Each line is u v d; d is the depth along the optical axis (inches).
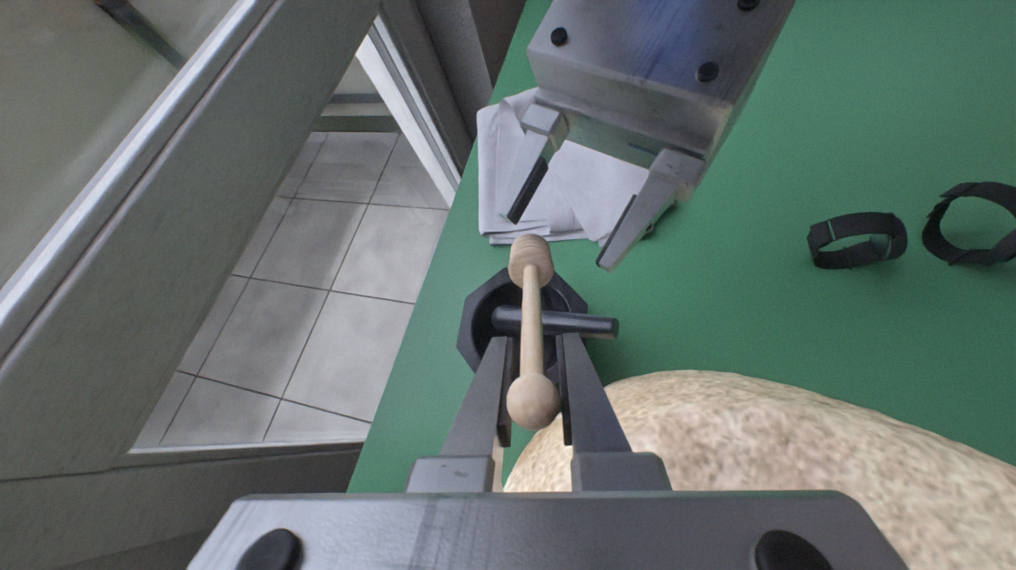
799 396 6.83
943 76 12.80
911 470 5.13
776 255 11.36
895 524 4.92
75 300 9.80
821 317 10.37
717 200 12.56
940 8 14.05
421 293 13.41
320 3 16.01
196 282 12.63
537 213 13.35
